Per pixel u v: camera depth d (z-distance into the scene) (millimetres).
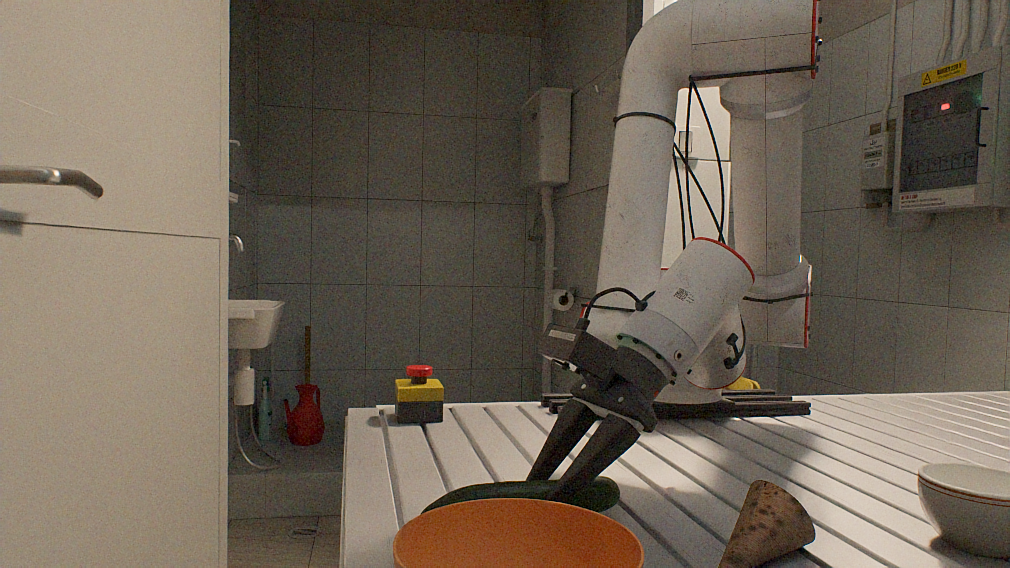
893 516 699
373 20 3221
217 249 1458
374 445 912
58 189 768
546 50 3271
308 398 2883
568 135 2811
